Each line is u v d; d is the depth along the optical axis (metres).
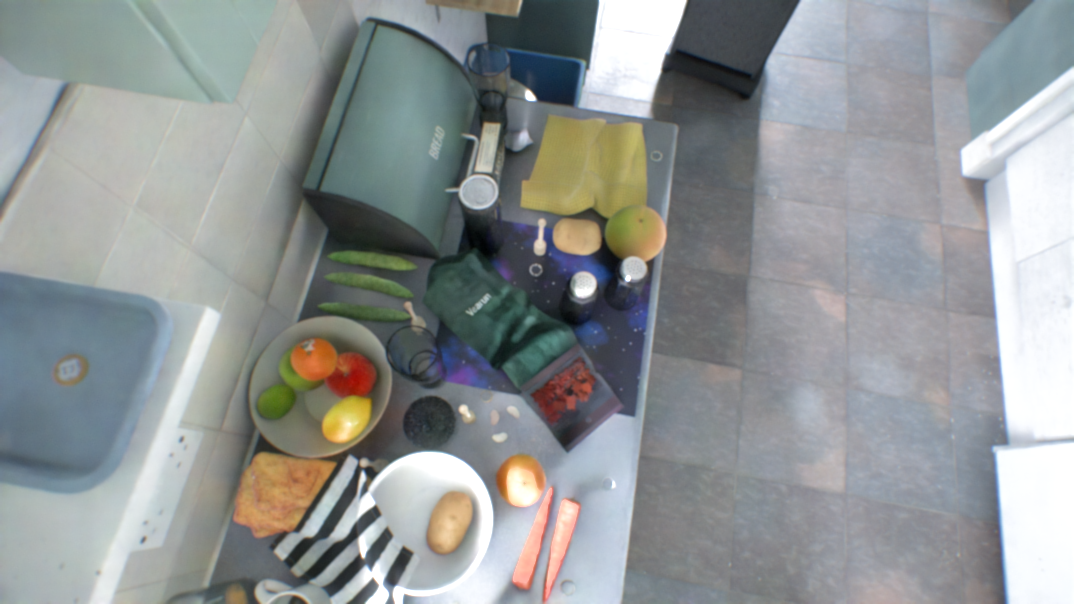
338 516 0.782
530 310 0.927
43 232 0.462
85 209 0.497
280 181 0.813
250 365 0.821
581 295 0.815
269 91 0.745
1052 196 1.698
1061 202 1.663
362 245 0.968
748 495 1.706
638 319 0.930
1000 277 1.906
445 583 0.733
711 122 2.147
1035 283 1.703
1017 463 1.595
